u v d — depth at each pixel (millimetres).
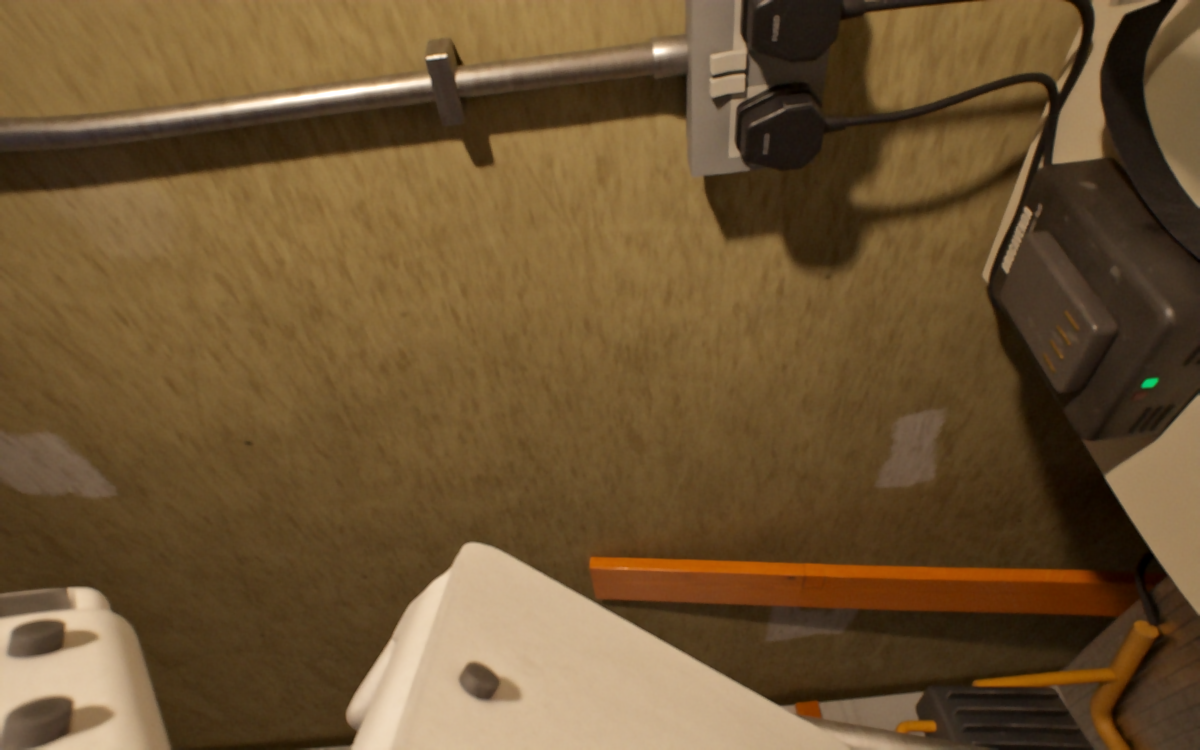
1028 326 469
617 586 1051
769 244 627
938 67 516
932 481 929
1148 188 418
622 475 879
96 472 812
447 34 480
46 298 624
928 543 1054
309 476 842
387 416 769
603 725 85
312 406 750
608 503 925
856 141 558
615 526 969
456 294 648
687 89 492
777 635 1278
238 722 1457
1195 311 371
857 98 531
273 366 703
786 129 465
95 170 537
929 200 603
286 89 488
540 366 725
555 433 809
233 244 595
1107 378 420
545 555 1017
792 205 598
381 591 1066
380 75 498
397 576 1035
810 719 495
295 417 762
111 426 755
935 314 703
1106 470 504
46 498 844
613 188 576
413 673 87
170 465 811
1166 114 426
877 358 746
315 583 1036
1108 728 686
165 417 750
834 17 414
